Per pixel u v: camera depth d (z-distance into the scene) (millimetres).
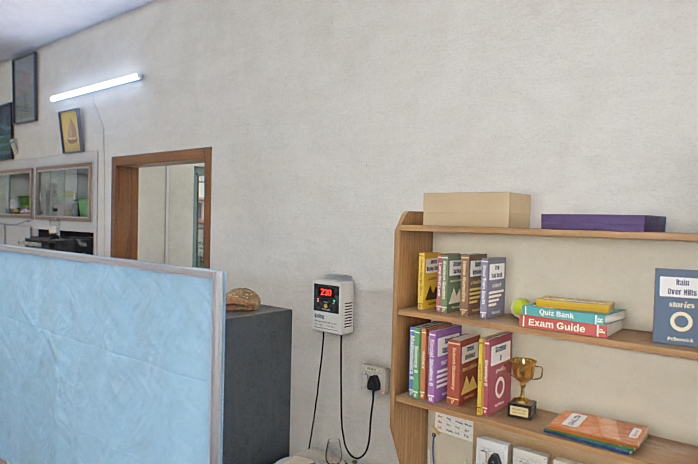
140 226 3888
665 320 1497
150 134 3396
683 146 1625
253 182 2807
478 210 1794
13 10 3583
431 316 1885
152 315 1643
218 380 1416
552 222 1639
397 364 1982
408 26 2222
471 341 1942
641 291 1680
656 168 1670
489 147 2006
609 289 1737
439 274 1935
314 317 2431
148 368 1662
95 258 1786
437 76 2140
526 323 1690
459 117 2081
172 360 1564
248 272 2833
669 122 1648
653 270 1659
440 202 1877
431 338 1910
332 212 2477
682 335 1480
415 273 2050
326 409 2504
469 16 2054
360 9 2374
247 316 2350
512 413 1786
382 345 2308
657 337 1506
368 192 2350
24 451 2201
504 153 1971
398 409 1996
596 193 1777
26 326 2188
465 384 1917
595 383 1764
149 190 3930
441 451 2114
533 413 1785
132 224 3746
